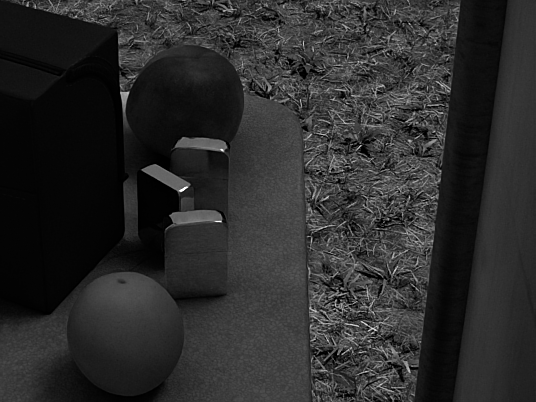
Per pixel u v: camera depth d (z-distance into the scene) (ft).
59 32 2.706
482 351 3.796
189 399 2.610
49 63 2.615
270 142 3.326
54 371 2.660
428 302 4.136
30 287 2.756
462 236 3.937
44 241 2.691
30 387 2.622
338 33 8.845
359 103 8.166
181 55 3.181
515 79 3.413
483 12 3.540
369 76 8.421
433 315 4.130
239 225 3.056
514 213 3.374
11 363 2.674
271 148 3.305
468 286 4.055
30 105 2.516
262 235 3.029
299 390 2.639
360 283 6.749
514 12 3.435
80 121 2.684
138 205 2.934
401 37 8.828
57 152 2.636
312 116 7.947
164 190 2.848
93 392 2.617
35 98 2.516
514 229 3.366
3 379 2.637
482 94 3.674
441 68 8.526
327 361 6.351
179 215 2.760
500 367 3.497
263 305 2.838
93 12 8.986
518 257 3.297
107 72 2.721
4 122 2.552
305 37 8.790
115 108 2.806
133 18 8.932
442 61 8.597
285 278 2.911
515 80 3.413
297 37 8.787
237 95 3.160
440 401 4.295
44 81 2.560
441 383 4.254
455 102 3.728
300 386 2.648
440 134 7.921
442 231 3.961
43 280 2.739
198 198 3.031
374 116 7.982
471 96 3.682
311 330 6.522
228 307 2.830
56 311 2.804
